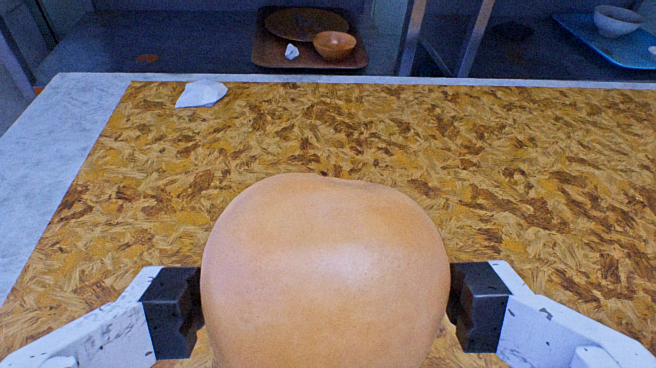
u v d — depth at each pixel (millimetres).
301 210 81
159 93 673
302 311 71
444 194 535
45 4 1092
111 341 77
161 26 1057
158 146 568
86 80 691
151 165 538
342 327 70
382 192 92
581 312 414
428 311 79
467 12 1283
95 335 73
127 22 1063
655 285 446
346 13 1166
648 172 603
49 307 378
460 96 736
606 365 63
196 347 360
